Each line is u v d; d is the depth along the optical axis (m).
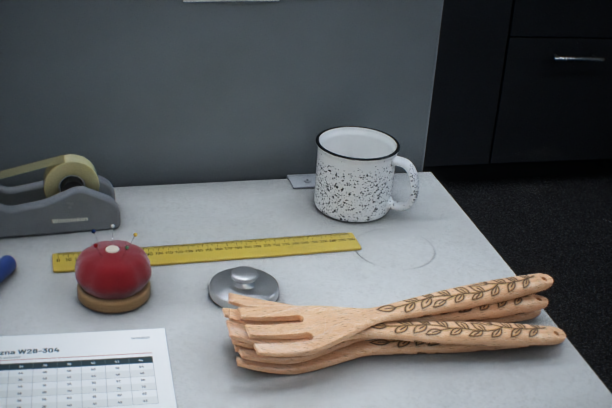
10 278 0.888
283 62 1.063
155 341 0.816
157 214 1.023
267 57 1.055
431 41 1.096
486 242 1.017
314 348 0.765
